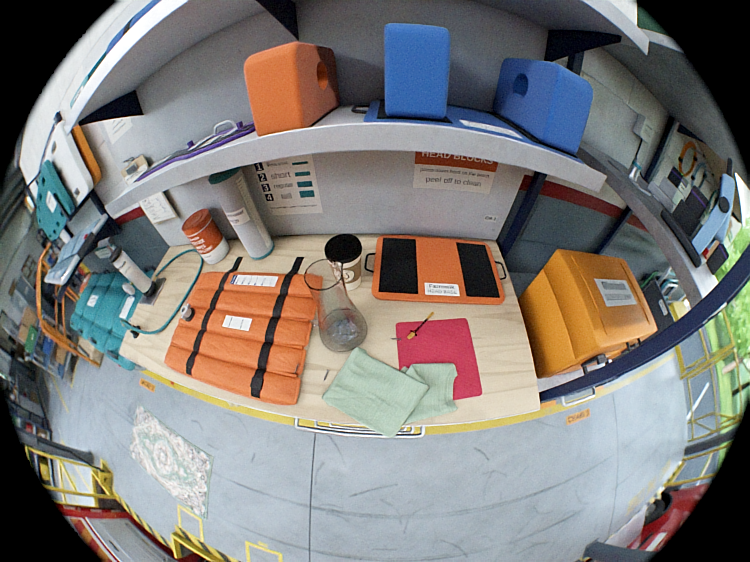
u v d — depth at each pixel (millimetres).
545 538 488
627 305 396
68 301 1679
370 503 868
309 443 1087
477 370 487
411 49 163
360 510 839
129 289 502
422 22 220
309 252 725
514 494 796
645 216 172
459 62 293
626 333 347
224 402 1192
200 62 228
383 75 343
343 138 258
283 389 454
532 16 117
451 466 983
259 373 470
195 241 605
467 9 169
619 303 402
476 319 570
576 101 157
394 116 254
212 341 515
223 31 177
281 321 554
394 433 407
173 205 610
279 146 262
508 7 122
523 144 232
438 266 663
